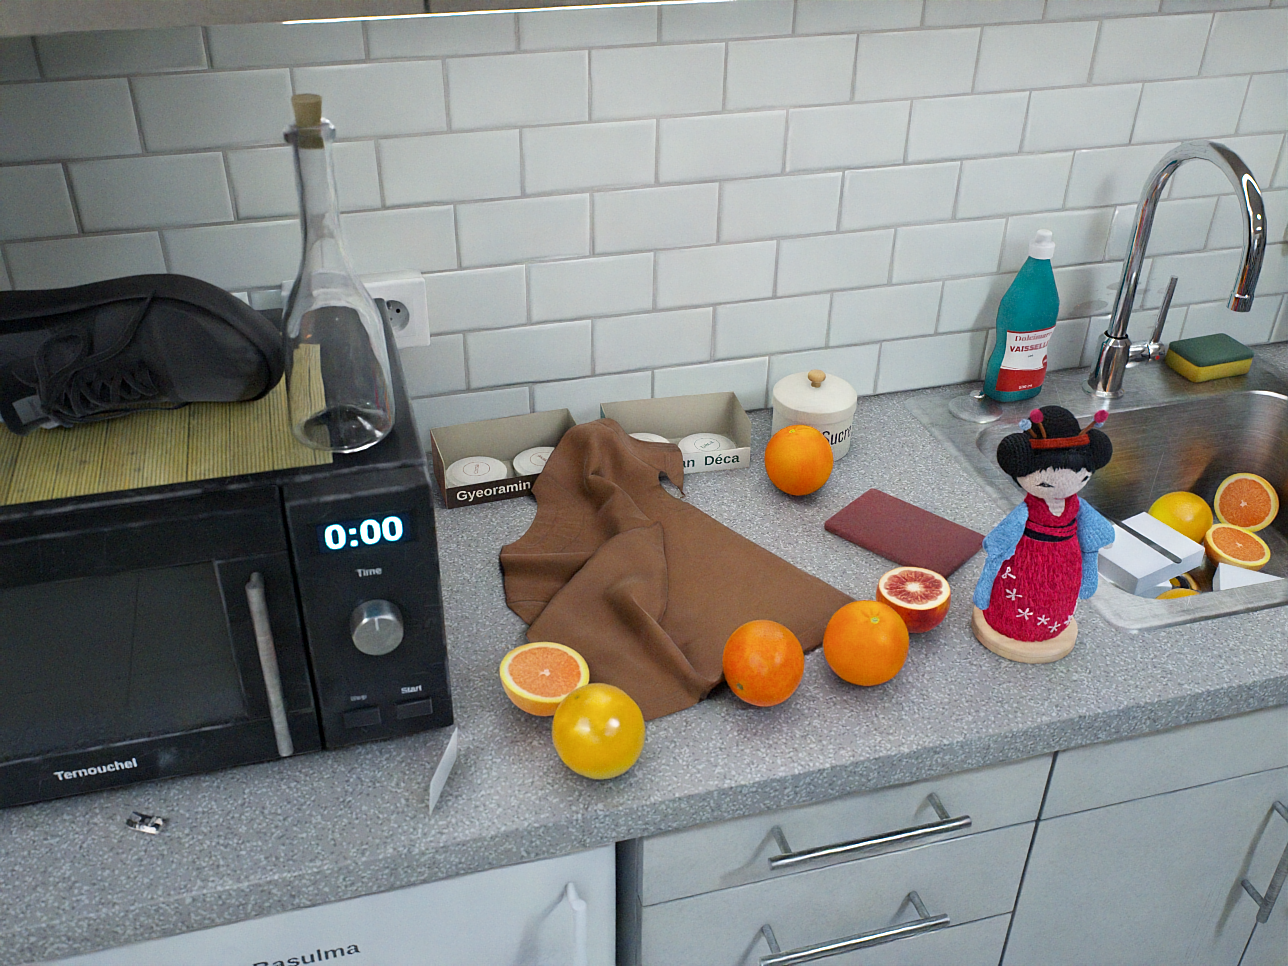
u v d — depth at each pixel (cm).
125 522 91.9
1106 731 116.7
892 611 115.0
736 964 127.4
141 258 130.4
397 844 101.2
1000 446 112.6
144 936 97.9
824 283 153.9
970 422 158.9
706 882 119.2
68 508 93.2
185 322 98.5
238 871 98.8
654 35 132.4
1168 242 164.5
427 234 137.2
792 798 109.8
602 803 105.1
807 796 110.2
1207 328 174.1
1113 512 170.2
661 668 118.2
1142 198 151.3
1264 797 137.0
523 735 111.7
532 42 129.3
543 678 112.3
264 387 102.9
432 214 136.1
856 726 113.0
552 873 110.0
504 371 148.6
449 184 134.9
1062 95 148.9
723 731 112.4
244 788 106.2
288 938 105.5
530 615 125.6
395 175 132.8
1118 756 125.9
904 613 120.7
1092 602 128.0
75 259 128.7
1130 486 168.8
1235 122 157.4
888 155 147.0
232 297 99.7
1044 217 157.3
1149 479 169.1
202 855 100.1
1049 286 155.6
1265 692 120.1
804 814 117.7
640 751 105.4
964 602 128.3
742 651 111.4
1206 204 162.9
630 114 136.1
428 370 145.9
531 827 103.0
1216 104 155.2
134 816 103.5
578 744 102.8
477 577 131.2
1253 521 167.4
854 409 149.3
